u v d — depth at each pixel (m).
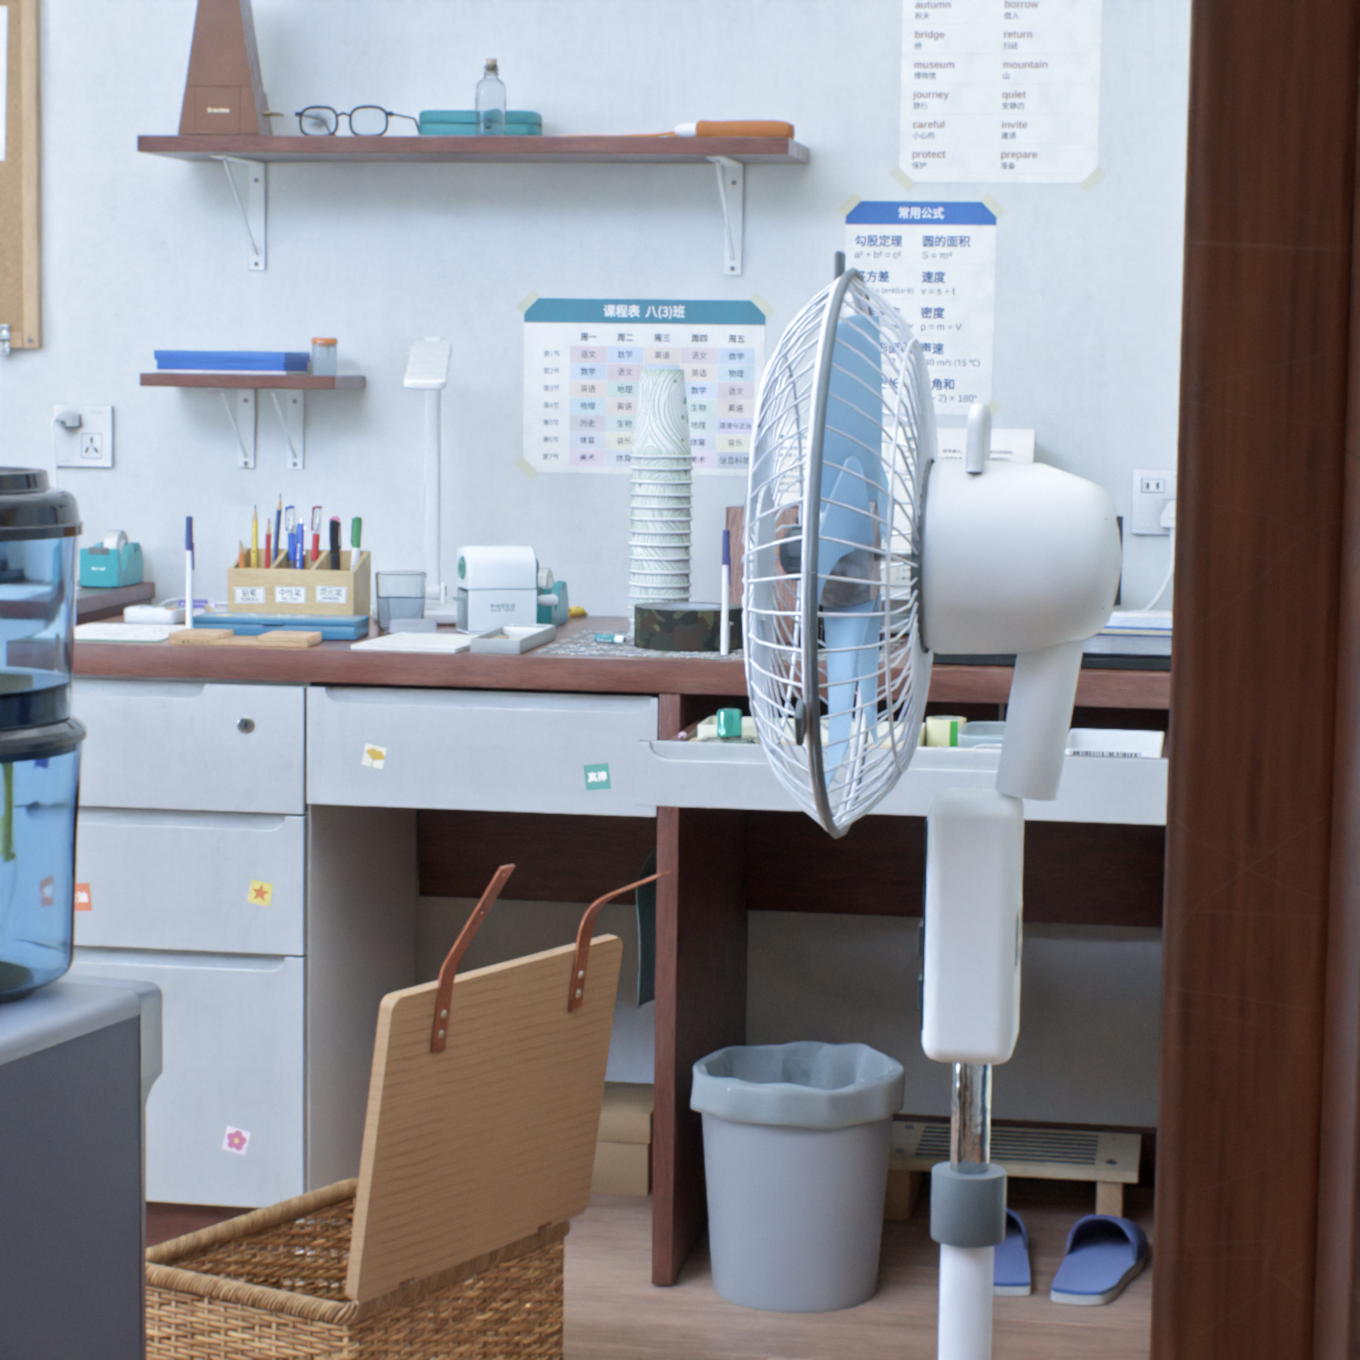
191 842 3.837
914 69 4.204
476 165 4.315
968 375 4.232
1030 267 4.205
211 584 4.436
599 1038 3.327
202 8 4.190
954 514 1.963
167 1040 3.868
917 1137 4.195
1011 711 2.013
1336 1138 0.210
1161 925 4.214
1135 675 3.624
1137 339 4.191
